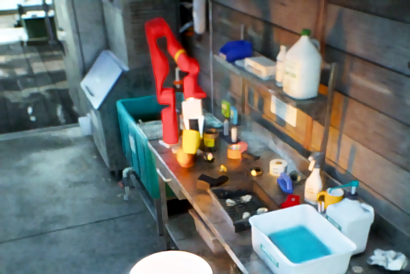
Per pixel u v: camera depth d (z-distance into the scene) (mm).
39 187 4369
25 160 4837
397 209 2160
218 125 3457
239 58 2788
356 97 2226
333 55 2304
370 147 2224
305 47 2118
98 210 4034
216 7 3384
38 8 10020
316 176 2311
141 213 3993
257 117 3227
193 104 2388
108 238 3692
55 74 7330
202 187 2486
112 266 3404
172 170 2712
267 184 2572
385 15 1930
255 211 2336
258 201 2415
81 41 4373
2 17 11166
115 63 4029
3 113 5945
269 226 2070
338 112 2382
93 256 3502
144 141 3257
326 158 2586
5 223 3872
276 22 2702
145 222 3878
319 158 2260
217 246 3035
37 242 3651
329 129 2490
